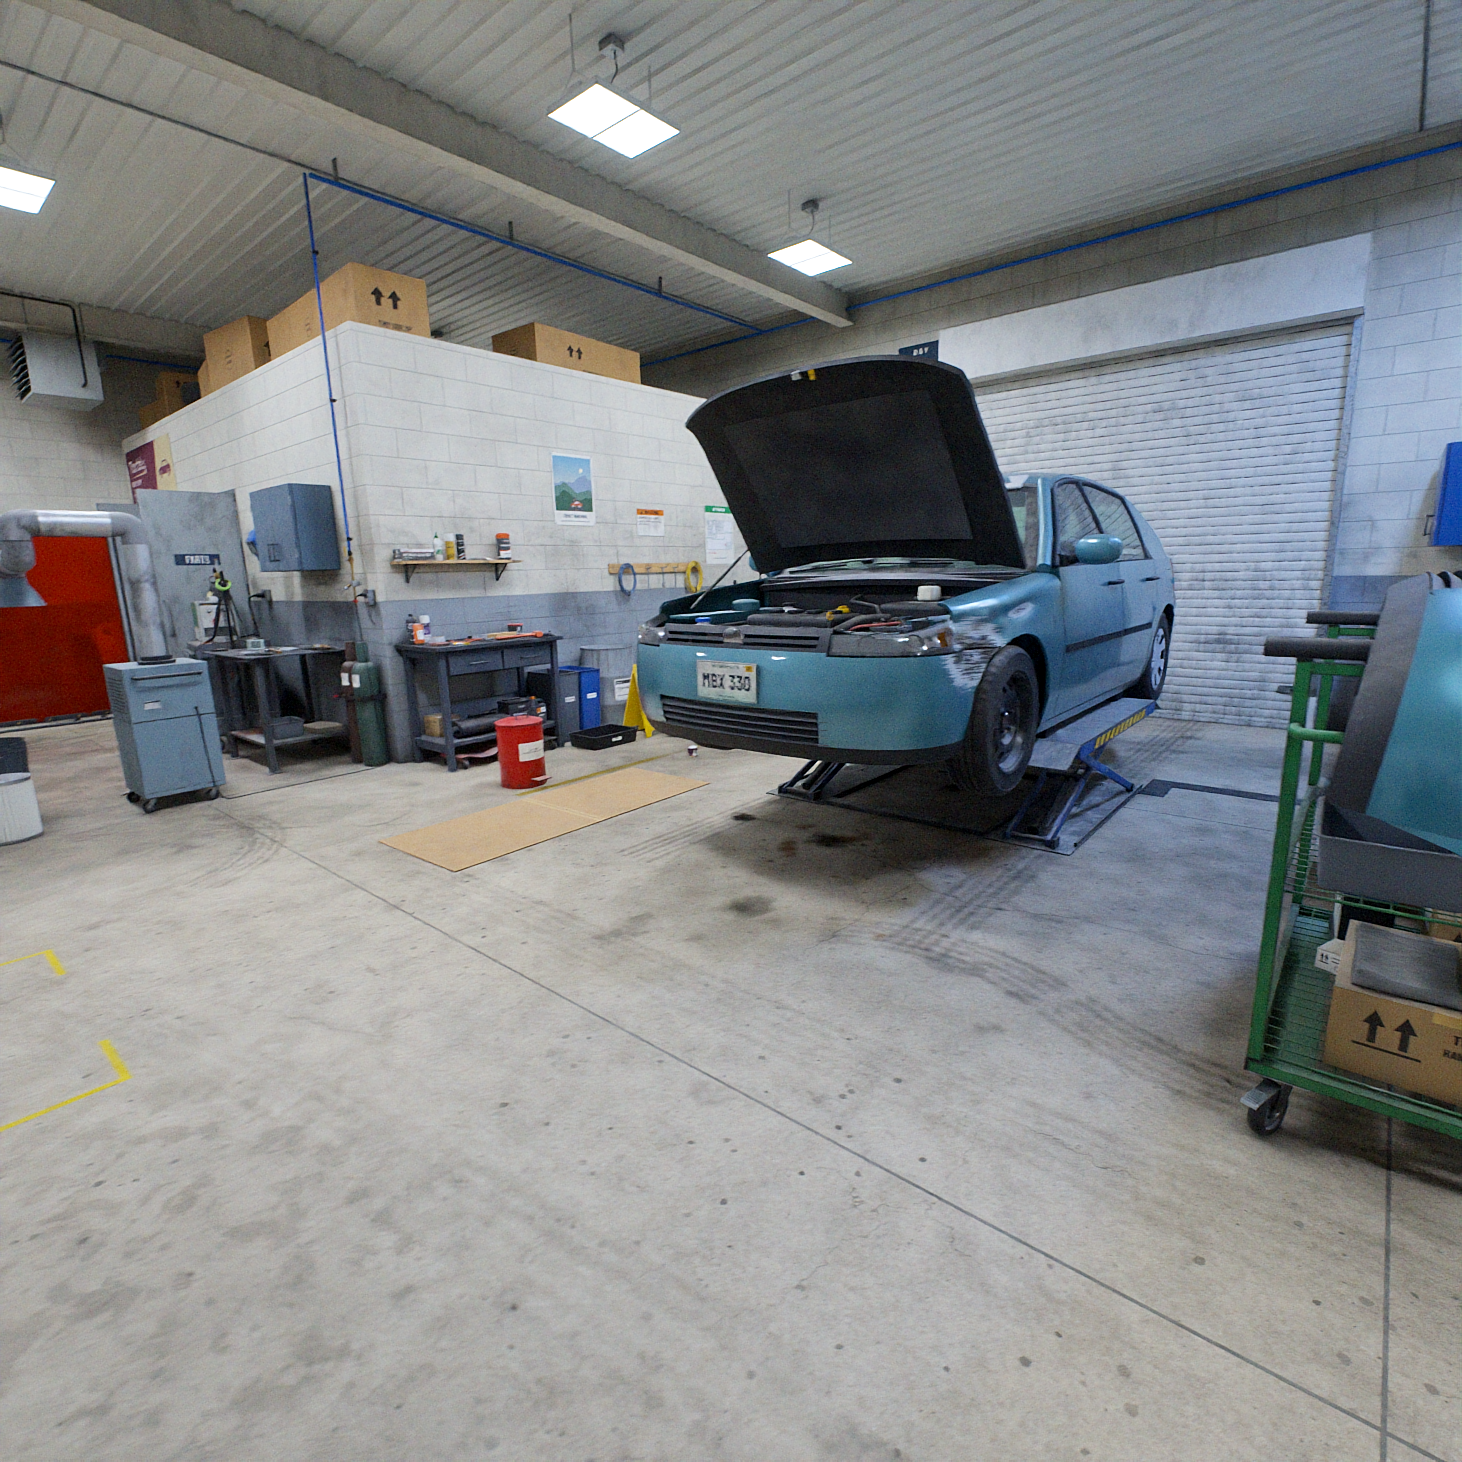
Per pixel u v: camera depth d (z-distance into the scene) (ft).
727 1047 7.332
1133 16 13.149
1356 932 6.494
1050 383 22.759
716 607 13.507
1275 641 5.398
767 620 11.726
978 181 18.907
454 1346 4.513
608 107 13.227
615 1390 4.247
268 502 18.991
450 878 11.653
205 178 17.690
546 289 25.360
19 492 27.798
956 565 12.583
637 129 13.916
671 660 10.474
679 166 17.871
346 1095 6.769
